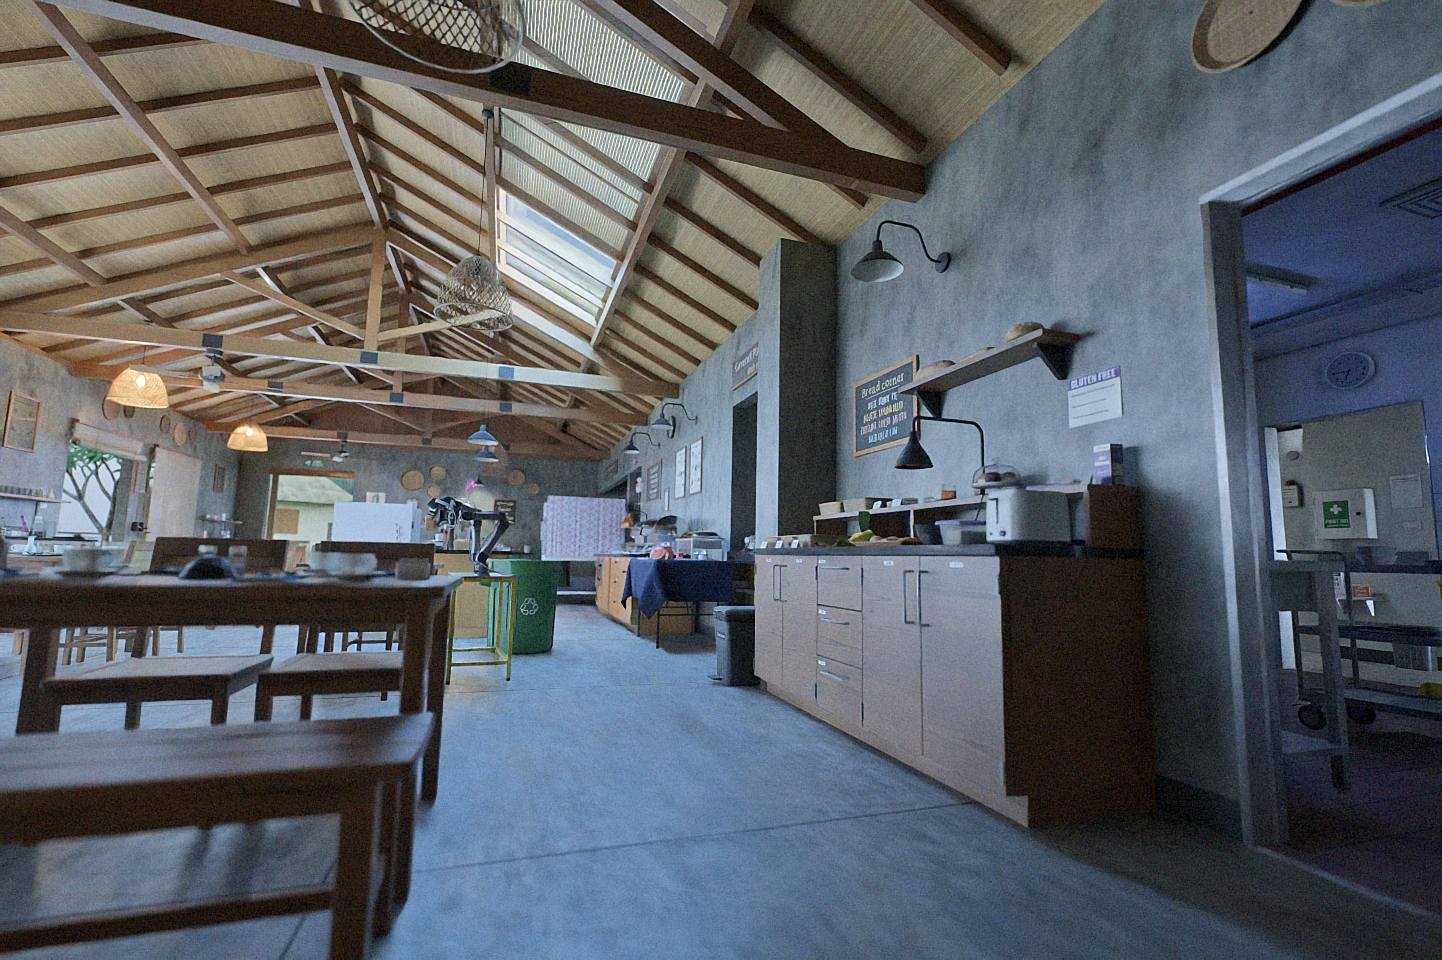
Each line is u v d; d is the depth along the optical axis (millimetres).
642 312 7134
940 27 2982
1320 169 1982
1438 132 2724
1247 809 1948
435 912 1488
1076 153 2701
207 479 11861
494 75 2956
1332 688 2360
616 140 4741
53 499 7508
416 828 1937
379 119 5862
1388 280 4117
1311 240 3638
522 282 7655
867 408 4132
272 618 1499
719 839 1905
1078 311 2646
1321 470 6368
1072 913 1540
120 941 1354
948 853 1844
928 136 3534
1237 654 1998
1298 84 1933
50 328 6438
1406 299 4398
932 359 3554
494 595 5403
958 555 2266
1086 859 1825
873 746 2890
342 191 7034
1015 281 2991
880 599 2746
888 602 2688
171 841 1818
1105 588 2234
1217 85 2161
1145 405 2342
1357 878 1746
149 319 7533
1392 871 1791
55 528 7931
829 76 3373
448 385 14789
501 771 2459
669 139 3260
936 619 2387
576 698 3737
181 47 4717
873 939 1417
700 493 7328
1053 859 1821
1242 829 1958
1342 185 3113
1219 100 2152
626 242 5928
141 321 7893
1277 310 4631
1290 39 1960
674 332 7243
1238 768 1978
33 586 1331
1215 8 2169
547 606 5506
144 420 9713
